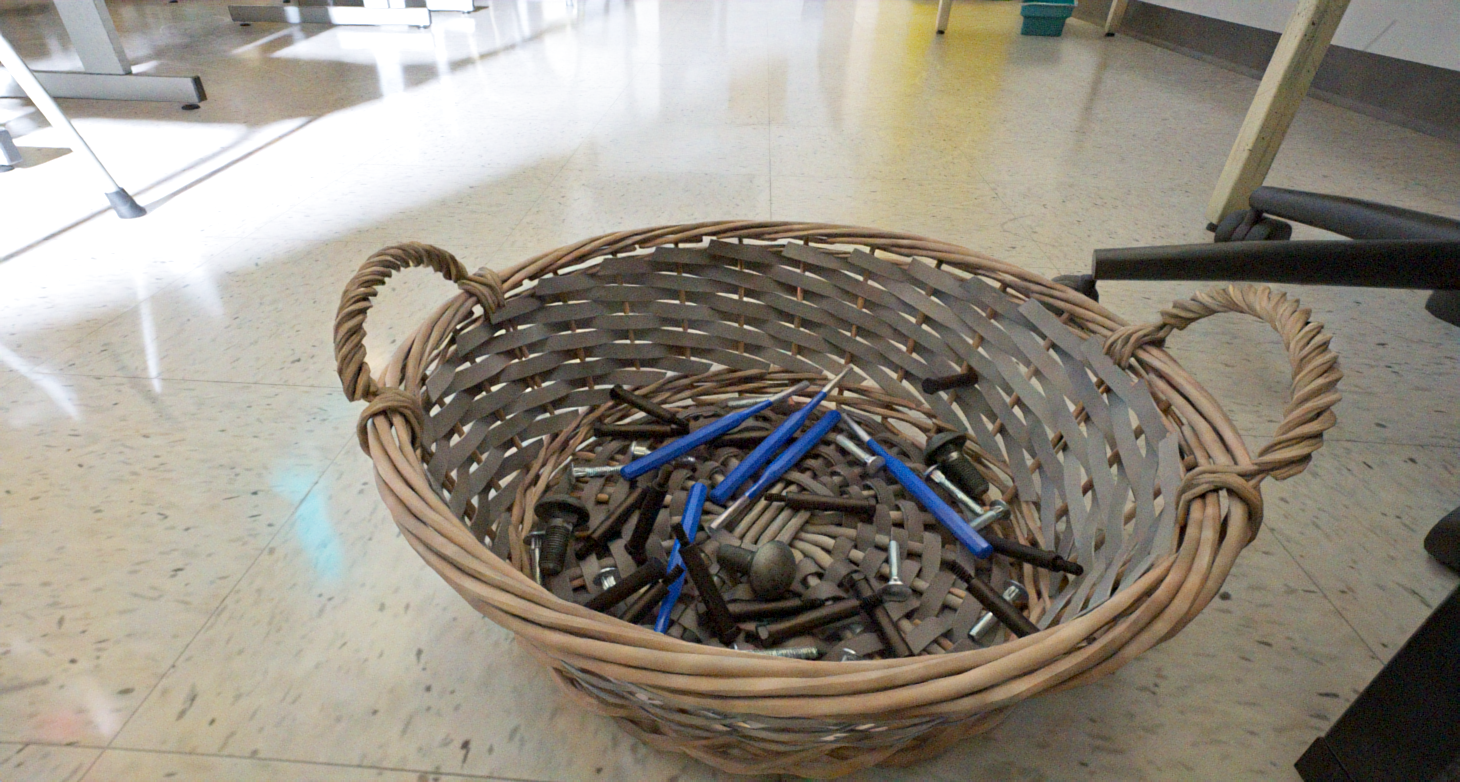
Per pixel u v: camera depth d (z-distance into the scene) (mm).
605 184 1056
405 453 316
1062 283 675
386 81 1683
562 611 243
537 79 1706
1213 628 409
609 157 1171
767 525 438
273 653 392
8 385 609
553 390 497
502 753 346
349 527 471
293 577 436
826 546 429
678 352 561
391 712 363
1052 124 1370
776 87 1639
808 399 596
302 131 1303
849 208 976
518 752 346
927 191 1038
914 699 219
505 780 335
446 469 370
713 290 554
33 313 716
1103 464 395
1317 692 377
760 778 336
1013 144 1250
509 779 336
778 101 1519
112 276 789
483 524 388
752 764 310
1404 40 1372
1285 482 513
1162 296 759
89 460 527
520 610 243
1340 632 408
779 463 469
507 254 842
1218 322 712
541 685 376
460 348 418
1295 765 331
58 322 701
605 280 524
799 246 538
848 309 545
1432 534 440
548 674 381
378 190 1032
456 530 274
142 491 499
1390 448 547
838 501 440
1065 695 373
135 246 859
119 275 791
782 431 486
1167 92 1615
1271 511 488
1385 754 288
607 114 1416
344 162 1145
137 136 1268
